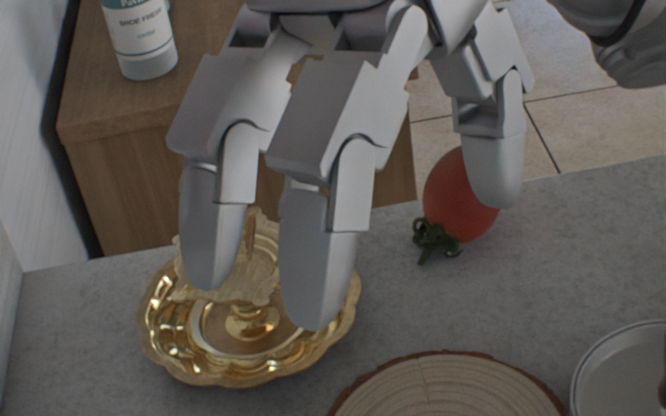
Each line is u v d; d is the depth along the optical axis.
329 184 0.279
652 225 0.677
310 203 0.282
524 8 2.774
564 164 2.185
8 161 0.792
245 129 0.322
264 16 0.329
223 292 0.618
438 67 0.365
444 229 0.661
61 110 0.918
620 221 0.685
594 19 0.461
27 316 0.687
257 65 0.322
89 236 1.034
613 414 0.549
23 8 0.919
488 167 0.376
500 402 0.556
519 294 0.643
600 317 0.616
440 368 0.582
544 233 0.687
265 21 0.328
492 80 0.358
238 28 0.341
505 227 0.697
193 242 0.330
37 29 0.961
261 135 0.331
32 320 0.683
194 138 0.319
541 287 0.645
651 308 0.616
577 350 0.598
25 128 0.860
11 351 0.661
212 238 0.322
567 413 0.561
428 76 2.548
